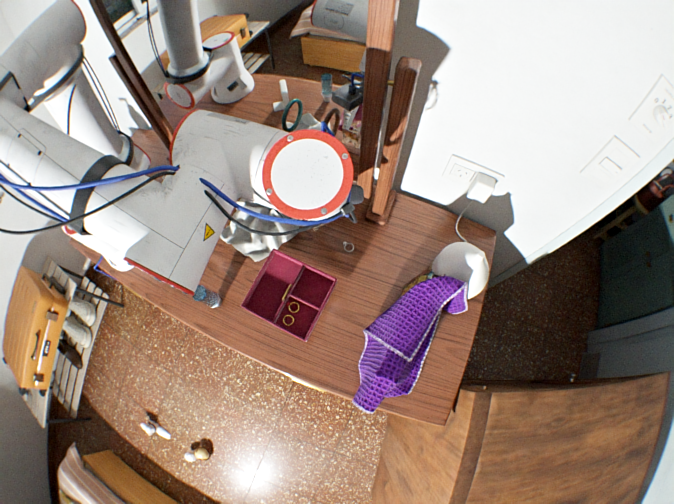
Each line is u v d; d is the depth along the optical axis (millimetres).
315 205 247
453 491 397
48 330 791
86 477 666
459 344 566
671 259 709
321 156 243
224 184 251
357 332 581
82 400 1177
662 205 815
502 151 451
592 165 349
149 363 1293
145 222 209
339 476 1112
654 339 684
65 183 173
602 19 141
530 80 298
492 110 384
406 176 644
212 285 618
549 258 1456
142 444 1124
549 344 1287
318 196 246
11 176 150
